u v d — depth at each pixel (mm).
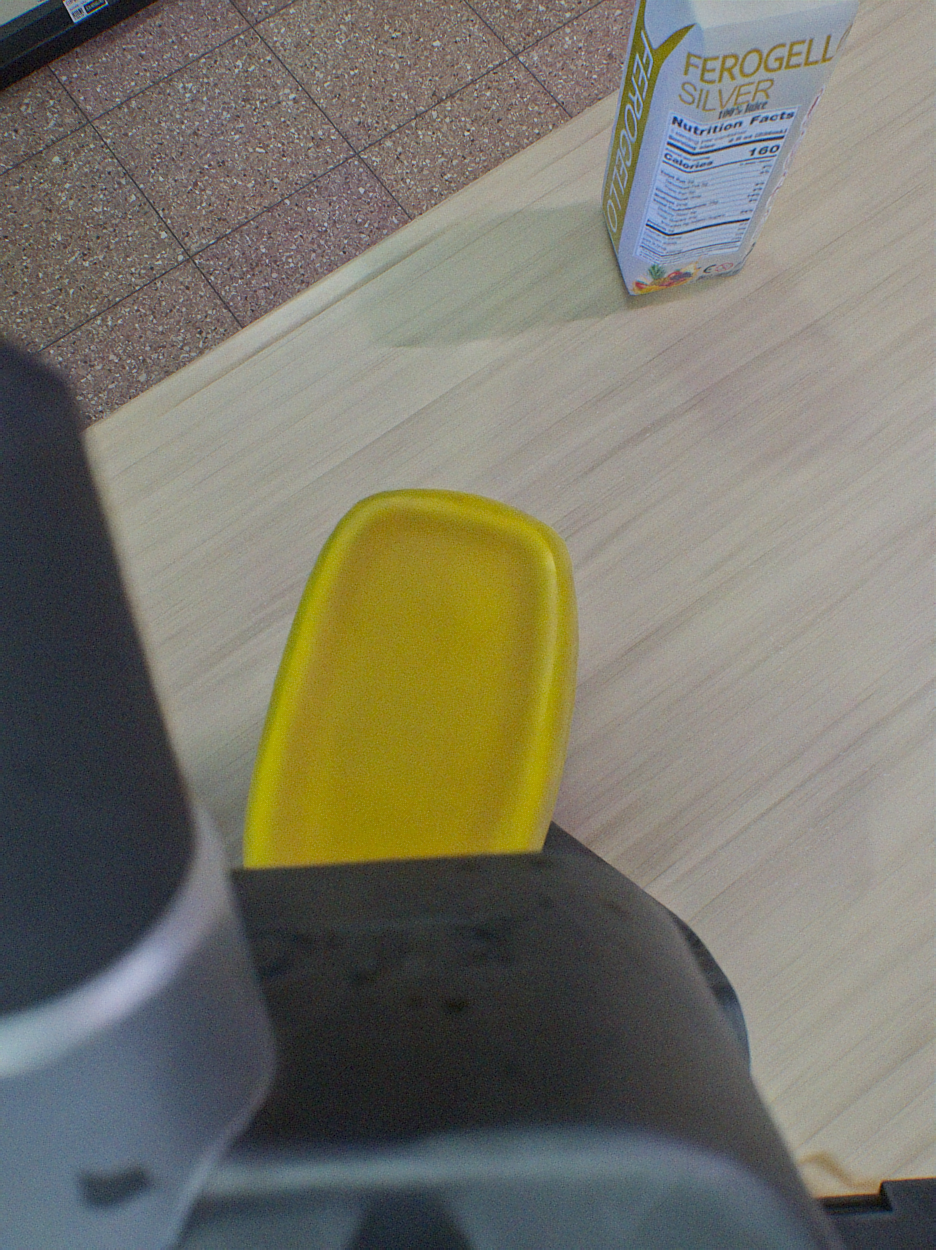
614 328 297
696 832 258
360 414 292
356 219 1410
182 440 291
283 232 1408
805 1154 237
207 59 1492
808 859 255
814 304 298
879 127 314
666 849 257
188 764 266
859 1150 237
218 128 1458
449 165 1431
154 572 280
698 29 202
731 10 203
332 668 125
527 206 309
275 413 293
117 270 1398
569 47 1481
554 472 285
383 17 1504
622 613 274
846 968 248
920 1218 113
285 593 278
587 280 302
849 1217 113
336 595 127
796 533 279
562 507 282
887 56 321
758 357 293
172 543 282
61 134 1462
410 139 1444
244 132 1455
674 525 280
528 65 1474
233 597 278
